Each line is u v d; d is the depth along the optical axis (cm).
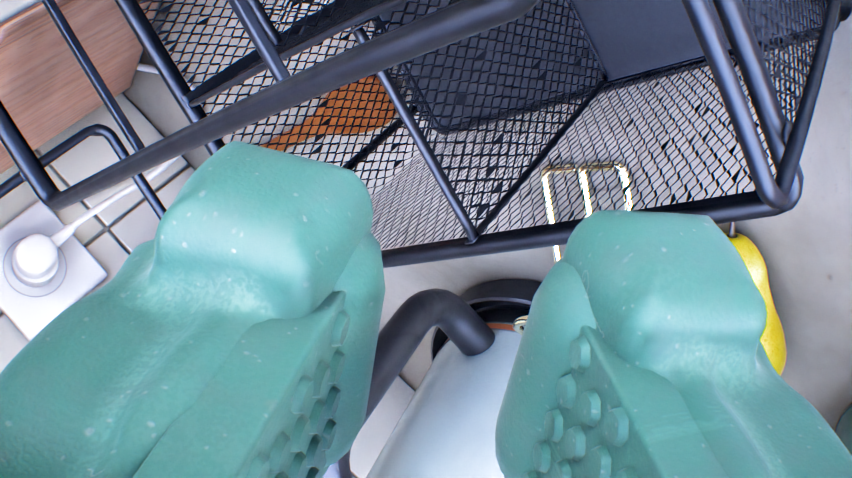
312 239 5.6
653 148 38.9
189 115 32.2
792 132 18.2
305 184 5.9
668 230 6.2
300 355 5.3
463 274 53.4
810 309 39.0
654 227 6.2
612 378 5.6
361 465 60.6
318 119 50.0
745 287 5.9
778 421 5.6
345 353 6.4
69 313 5.4
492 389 44.4
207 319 5.4
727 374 5.9
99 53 49.9
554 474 6.4
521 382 6.9
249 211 5.6
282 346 5.3
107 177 22.6
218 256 5.5
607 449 5.6
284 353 5.3
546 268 48.6
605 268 6.1
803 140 17.9
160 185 62.3
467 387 45.1
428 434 43.3
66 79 48.7
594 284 6.1
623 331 5.8
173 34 55.2
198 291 5.6
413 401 47.9
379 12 23.3
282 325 5.5
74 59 47.4
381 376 39.9
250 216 5.6
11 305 50.8
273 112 16.4
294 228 5.5
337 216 5.9
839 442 5.5
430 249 29.0
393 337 41.4
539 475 6.9
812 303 38.7
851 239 35.2
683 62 33.0
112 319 5.4
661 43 33.3
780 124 18.3
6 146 26.2
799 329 40.2
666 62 33.7
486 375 45.3
